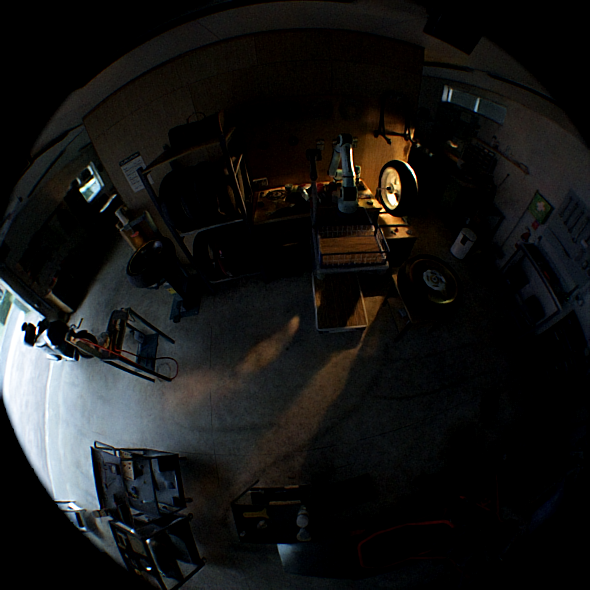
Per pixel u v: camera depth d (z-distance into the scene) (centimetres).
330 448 153.0
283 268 254.8
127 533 41.3
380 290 232.4
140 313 231.9
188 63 65.3
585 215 64.7
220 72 83.7
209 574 66.3
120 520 44.8
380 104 127.5
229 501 124.8
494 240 239.8
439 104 220.6
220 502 123.3
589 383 60.5
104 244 347.9
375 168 192.7
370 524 97.5
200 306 232.4
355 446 152.5
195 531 99.9
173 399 175.3
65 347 148.5
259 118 130.7
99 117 62.8
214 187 182.9
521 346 179.6
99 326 223.7
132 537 40.7
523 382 156.0
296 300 230.3
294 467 145.0
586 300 86.9
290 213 172.7
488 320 203.5
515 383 158.1
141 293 250.3
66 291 216.8
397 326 189.8
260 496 116.4
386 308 220.2
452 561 37.4
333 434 159.5
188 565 68.3
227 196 135.4
